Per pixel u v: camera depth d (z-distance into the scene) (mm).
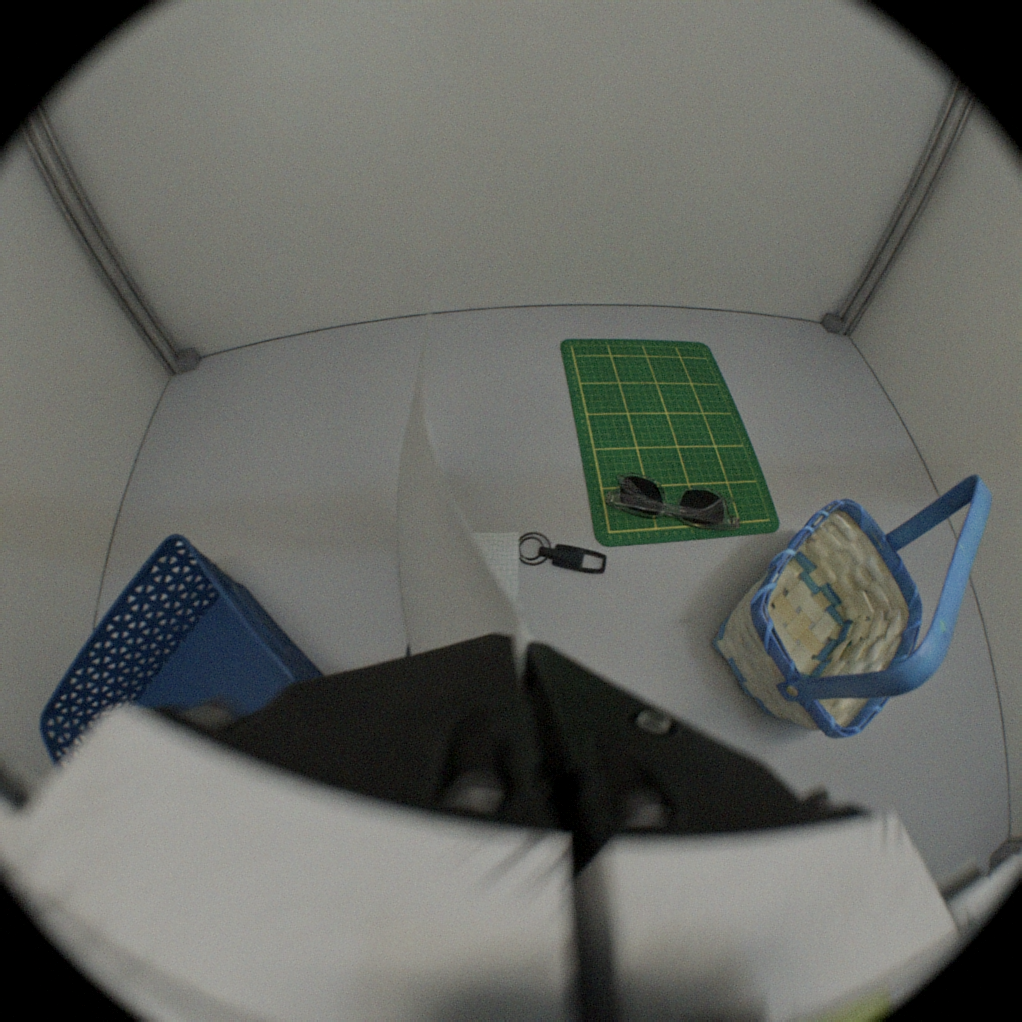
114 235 343
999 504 339
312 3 188
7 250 198
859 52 196
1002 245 239
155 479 471
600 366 535
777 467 471
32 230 224
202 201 356
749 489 454
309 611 398
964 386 377
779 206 427
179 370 555
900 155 302
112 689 301
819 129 310
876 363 552
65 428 346
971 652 348
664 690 363
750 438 490
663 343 559
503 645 87
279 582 411
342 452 481
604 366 535
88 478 390
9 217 183
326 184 386
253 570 416
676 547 426
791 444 487
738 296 580
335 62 256
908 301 444
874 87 230
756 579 409
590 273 548
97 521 405
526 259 523
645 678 369
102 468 417
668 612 396
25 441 281
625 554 424
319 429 497
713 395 517
